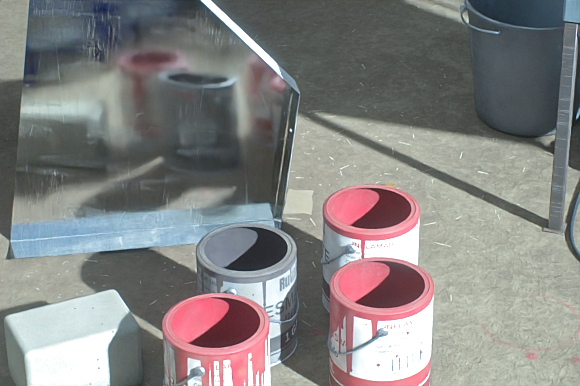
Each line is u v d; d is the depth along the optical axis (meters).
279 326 2.918
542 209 3.386
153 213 3.320
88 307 2.887
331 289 2.809
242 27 4.116
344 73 3.902
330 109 3.754
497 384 2.901
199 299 2.802
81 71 3.181
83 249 3.261
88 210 3.297
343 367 2.834
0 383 2.915
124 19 3.152
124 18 3.152
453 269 3.204
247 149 3.293
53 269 3.216
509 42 3.507
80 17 3.139
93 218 3.306
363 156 3.574
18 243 3.291
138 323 3.063
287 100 3.264
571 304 3.103
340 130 3.671
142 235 3.310
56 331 2.828
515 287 3.151
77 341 2.808
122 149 3.256
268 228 2.970
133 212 3.313
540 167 3.528
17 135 3.665
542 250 3.258
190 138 3.267
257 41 4.049
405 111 3.743
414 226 2.995
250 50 3.212
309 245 3.280
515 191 3.446
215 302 2.811
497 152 3.583
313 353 2.981
